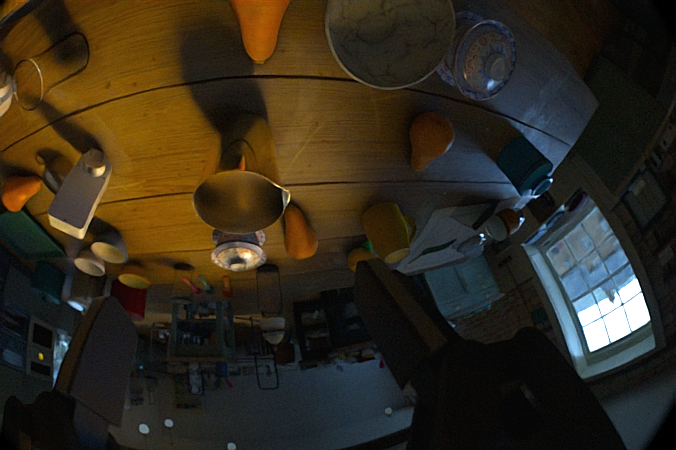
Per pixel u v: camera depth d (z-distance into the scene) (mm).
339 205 445
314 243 443
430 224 588
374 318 64
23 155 140
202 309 2254
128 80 171
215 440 4008
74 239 325
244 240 361
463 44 167
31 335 987
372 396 5568
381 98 280
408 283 65
